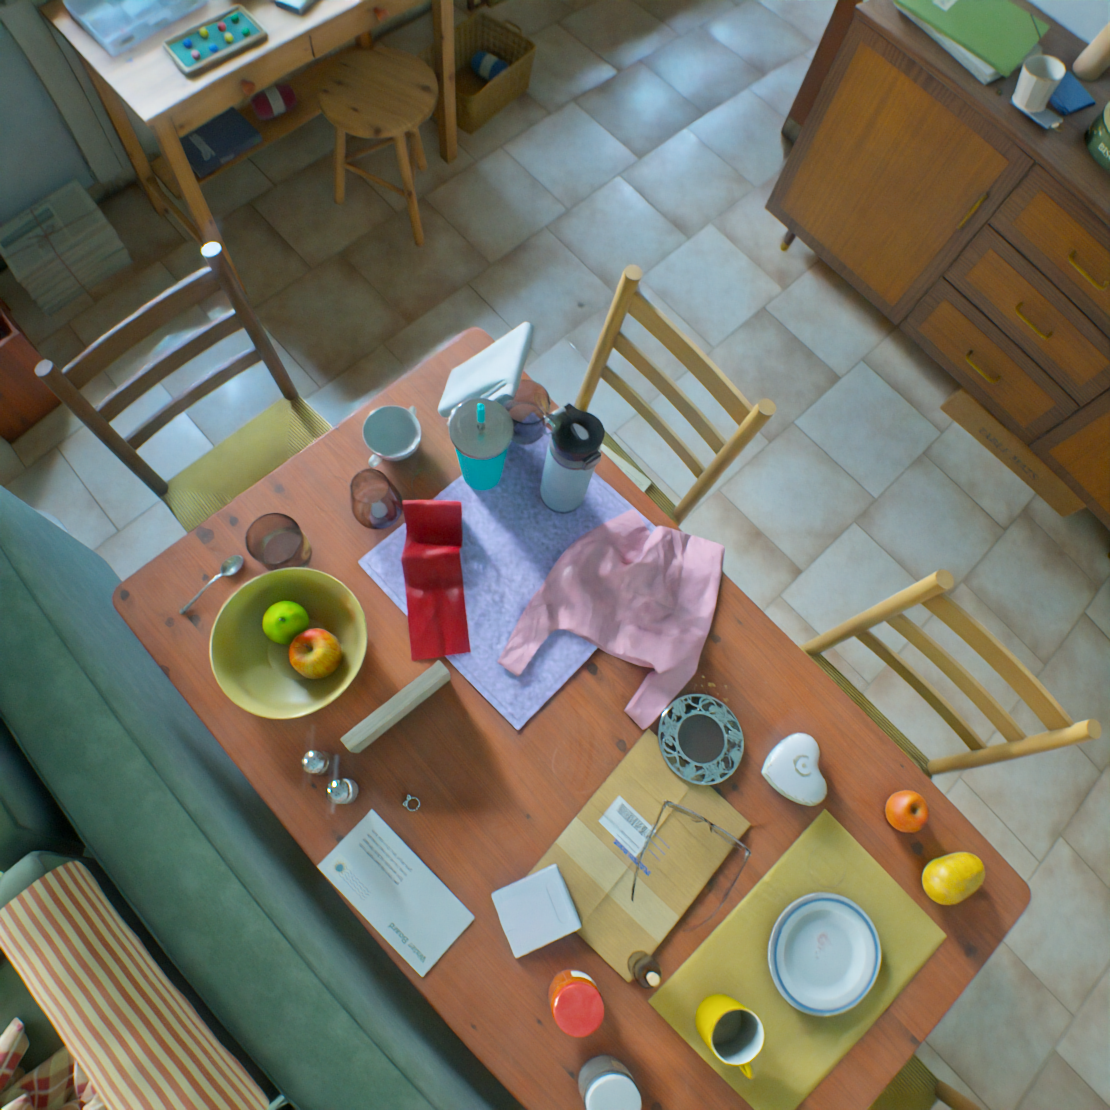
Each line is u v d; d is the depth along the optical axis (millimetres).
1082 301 1726
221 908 1056
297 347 2221
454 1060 1206
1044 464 2181
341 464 1323
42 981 919
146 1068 900
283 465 1314
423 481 1326
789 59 2763
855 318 2417
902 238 2023
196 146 2165
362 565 1267
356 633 1204
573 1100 1055
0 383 1872
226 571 1244
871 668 2068
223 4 1686
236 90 1705
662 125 2598
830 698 1268
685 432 2243
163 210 2308
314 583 1209
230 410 2143
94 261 2156
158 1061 907
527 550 1299
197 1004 1087
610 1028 1090
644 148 2559
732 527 2162
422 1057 1091
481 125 2516
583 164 2516
